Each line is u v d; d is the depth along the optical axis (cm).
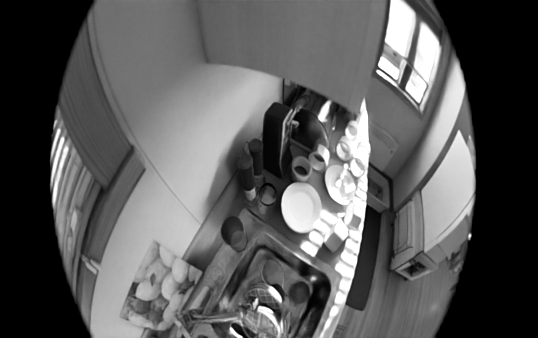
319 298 42.6
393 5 35.6
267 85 52.2
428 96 49.3
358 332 69.8
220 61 22.7
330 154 67.1
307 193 54.1
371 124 123.1
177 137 25.3
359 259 107.9
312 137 61.1
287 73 17.6
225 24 16.9
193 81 23.9
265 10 13.0
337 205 53.6
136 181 17.4
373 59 9.3
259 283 46.7
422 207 63.0
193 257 40.8
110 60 6.7
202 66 24.3
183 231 35.4
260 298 43.4
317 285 49.2
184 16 15.1
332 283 38.7
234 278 46.2
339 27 9.8
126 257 16.8
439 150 41.4
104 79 6.9
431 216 44.8
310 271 48.1
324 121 57.3
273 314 39.2
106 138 9.5
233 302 50.2
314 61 14.3
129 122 14.1
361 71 11.2
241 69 35.6
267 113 45.6
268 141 51.4
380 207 122.5
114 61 7.5
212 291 38.6
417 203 71.4
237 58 20.4
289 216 49.7
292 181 60.3
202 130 31.5
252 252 56.8
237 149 49.5
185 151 28.7
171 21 13.5
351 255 42.7
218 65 28.0
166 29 13.6
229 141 43.5
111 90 8.9
